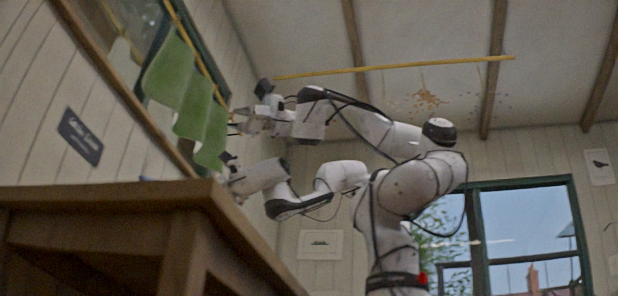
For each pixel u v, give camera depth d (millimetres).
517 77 2545
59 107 1052
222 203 664
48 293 936
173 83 1539
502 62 2454
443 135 1173
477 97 2733
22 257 804
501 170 2808
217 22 2149
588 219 2460
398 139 1288
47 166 995
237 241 768
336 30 2363
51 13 1008
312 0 2202
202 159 1804
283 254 2825
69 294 1017
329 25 2336
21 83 907
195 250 625
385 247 879
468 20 2224
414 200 901
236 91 2363
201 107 1734
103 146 1233
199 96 1748
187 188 646
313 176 3109
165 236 659
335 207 2936
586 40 2213
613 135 2725
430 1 2147
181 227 645
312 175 3116
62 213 733
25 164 915
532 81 2559
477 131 3017
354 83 2712
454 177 1086
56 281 975
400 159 3032
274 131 1381
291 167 3192
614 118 2763
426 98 2086
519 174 2760
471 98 2746
